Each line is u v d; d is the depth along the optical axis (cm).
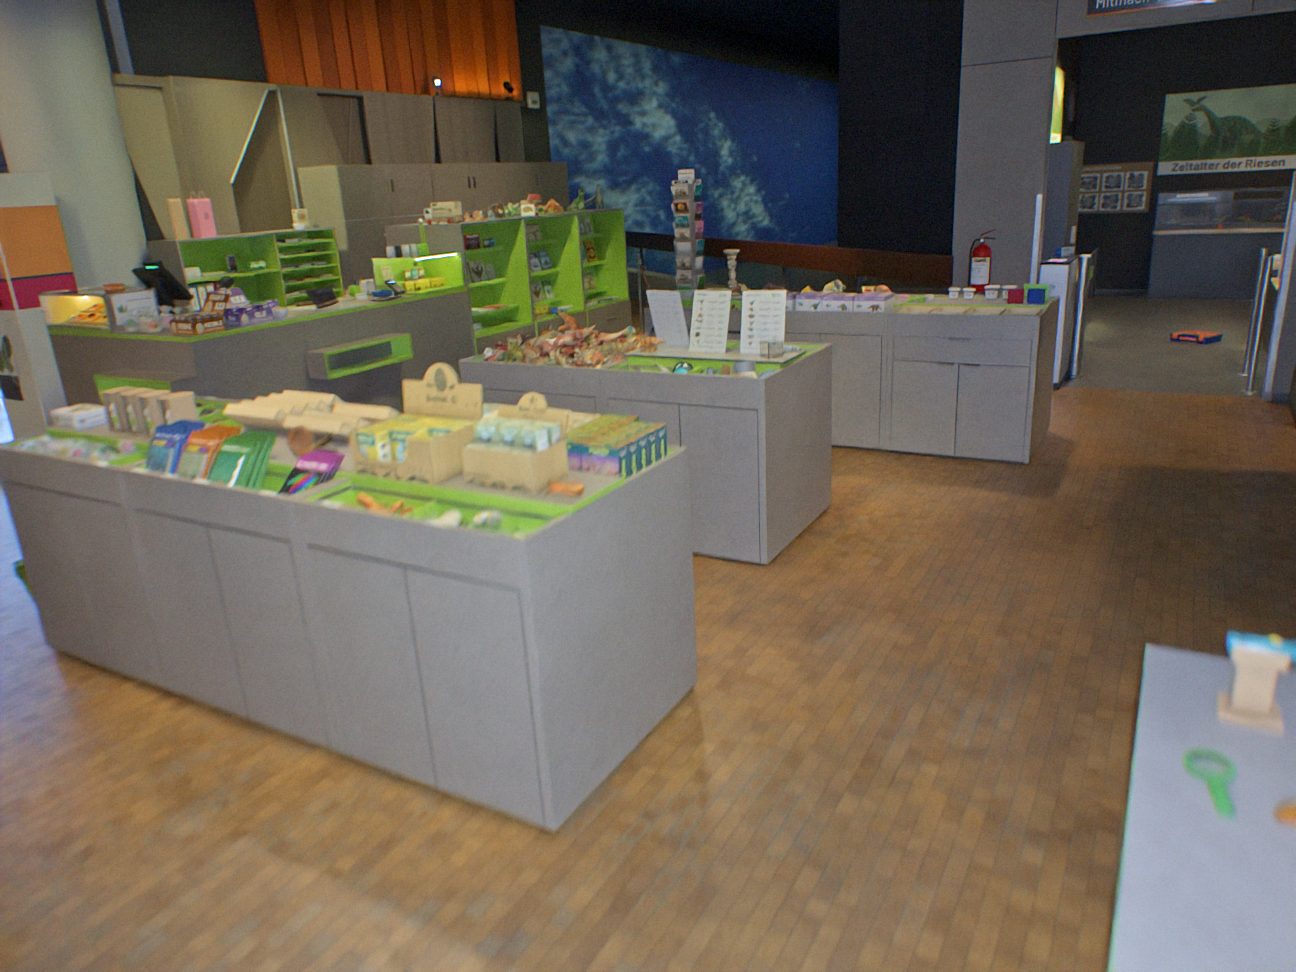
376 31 1035.9
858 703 311.6
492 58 1205.3
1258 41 1064.7
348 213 910.3
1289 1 586.6
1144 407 659.6
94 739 315.8
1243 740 160.7
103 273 778.1
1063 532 445.5
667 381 420.2
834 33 1945.8
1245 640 163.4
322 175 903.6
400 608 259.1
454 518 258.3
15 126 734.2
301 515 269.5
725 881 235.8
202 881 246.2
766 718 306.0
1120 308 1099.9
